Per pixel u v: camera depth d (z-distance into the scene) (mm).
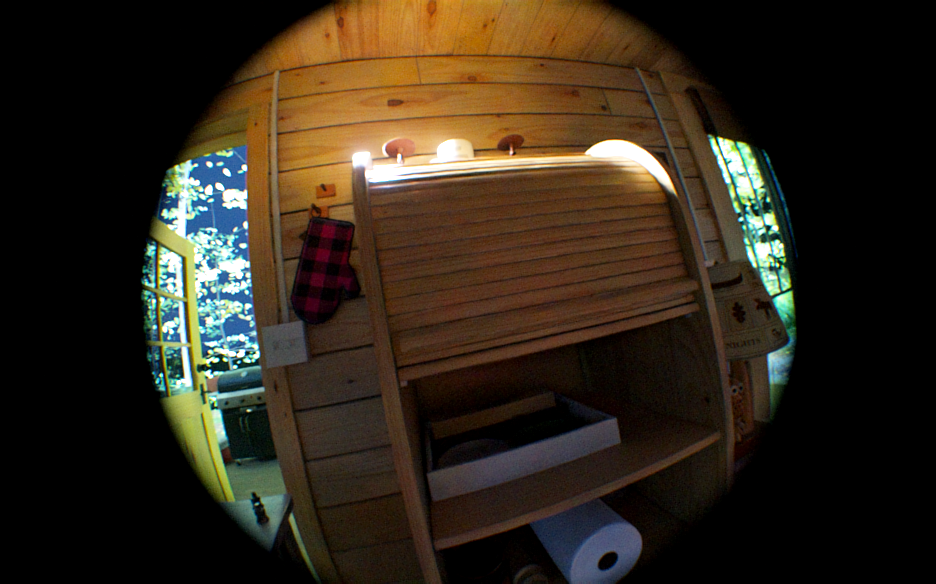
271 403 738
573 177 493
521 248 439
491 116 990
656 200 502
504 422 640
